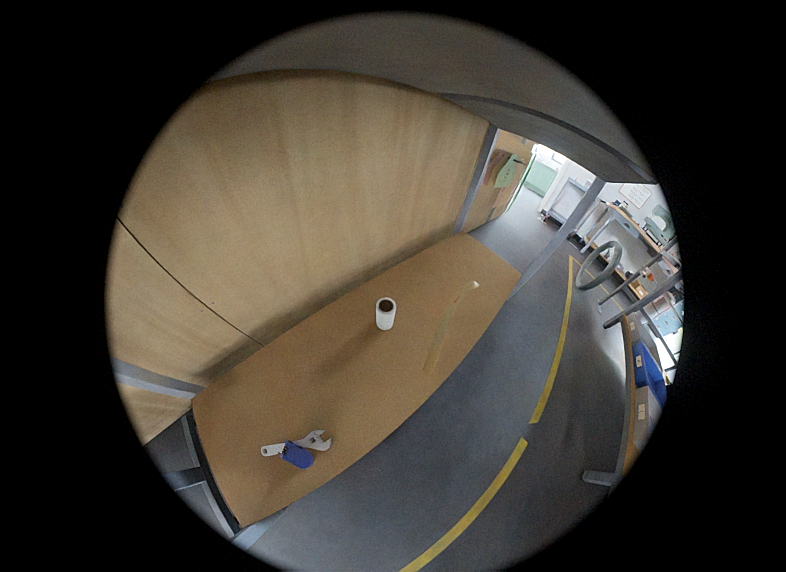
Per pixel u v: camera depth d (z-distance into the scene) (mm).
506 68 59
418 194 578
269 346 433
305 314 614
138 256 108
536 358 688
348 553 208
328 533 249
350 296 565
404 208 588
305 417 343
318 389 389
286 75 112
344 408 371
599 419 460
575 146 166
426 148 428
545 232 1677
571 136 135
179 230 160
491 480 385
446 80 133
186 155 101
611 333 831
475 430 506
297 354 434
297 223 359
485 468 416
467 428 511
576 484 291
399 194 519
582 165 266
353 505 329
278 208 298
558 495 286
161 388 182
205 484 202
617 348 744
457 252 764
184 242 179
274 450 273
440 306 576
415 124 337
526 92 87
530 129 238
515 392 592
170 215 132
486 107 214
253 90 102
